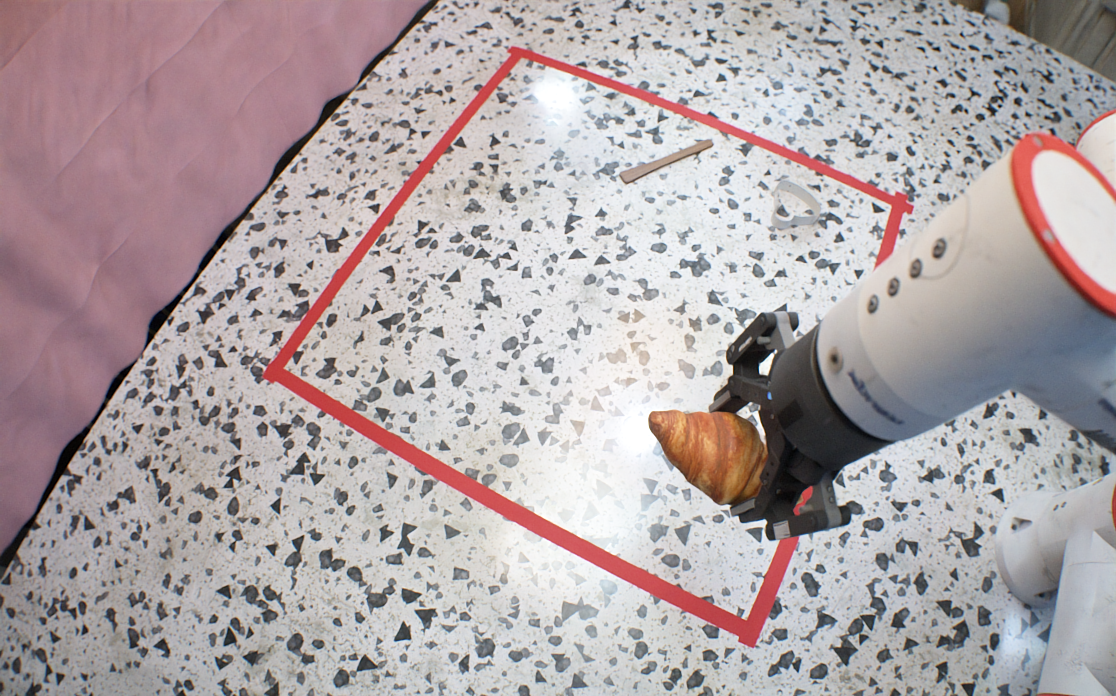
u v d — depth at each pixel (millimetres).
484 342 869
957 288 228
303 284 915
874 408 288
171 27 696
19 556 747
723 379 838
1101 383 215
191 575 743
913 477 774
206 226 922
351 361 863
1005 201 204
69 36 585
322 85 1036
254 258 937
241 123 888
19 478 739
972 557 726
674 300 888
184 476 798
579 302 890
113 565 746
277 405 838
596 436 812
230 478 797
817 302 881
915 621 699
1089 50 1517
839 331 300
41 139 607
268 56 879
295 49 929
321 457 808
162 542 761
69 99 622
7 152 574
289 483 794
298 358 866
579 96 1050
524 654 705
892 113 1029
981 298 219
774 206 946
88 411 821
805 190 935
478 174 986
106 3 604
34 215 640
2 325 648
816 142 1001
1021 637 678
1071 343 206
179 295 1041
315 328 885
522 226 944
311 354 868
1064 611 553
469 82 1072
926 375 256
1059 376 221
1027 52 1110
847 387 296
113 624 713
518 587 738
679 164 985
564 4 1154
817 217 931
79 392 796
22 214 621
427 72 1087
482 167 992
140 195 780
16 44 528
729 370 843
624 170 975
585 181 975
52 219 669
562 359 856
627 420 819
